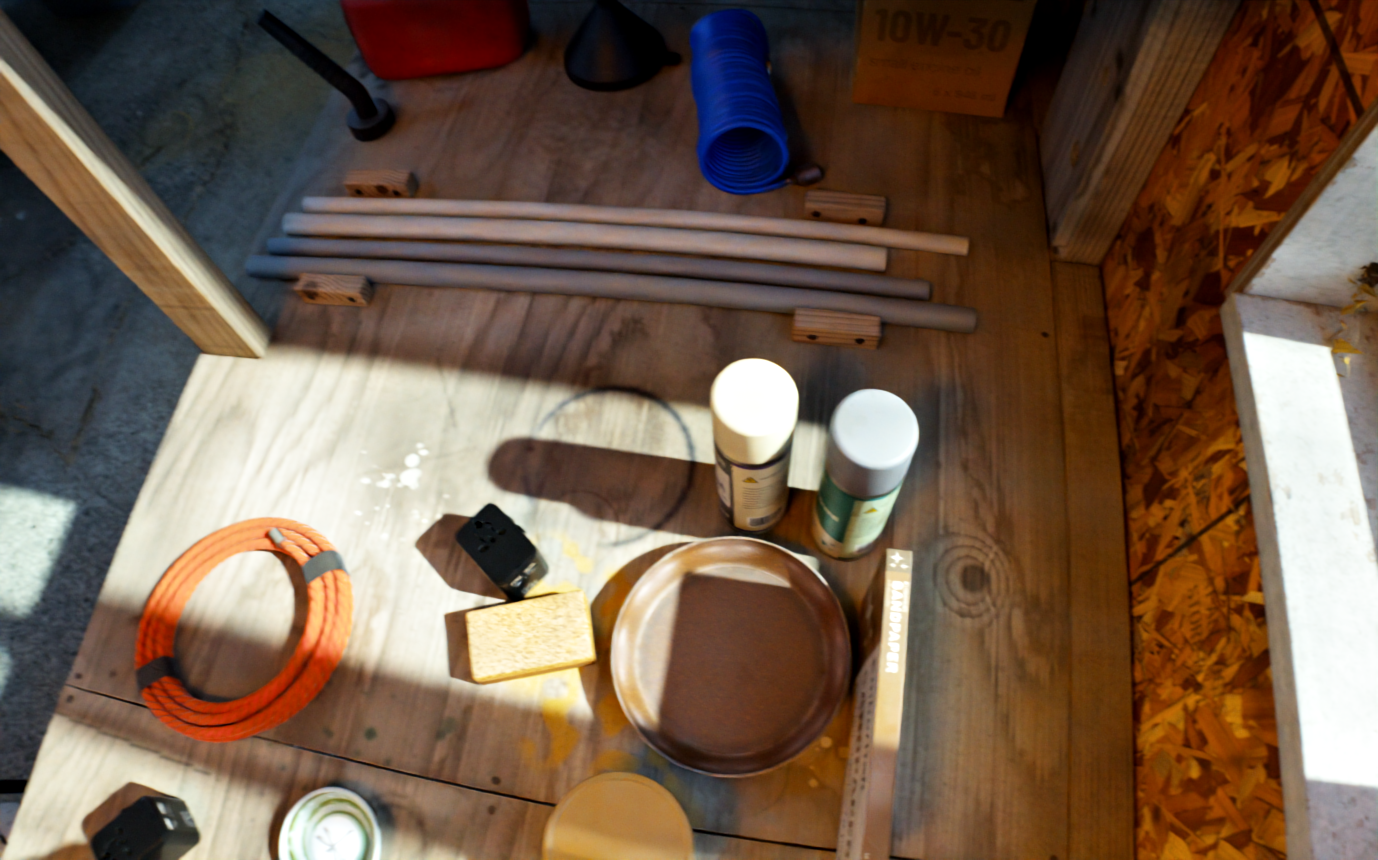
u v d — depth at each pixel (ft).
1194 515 1.973
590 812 1.920
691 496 2.553
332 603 2.418
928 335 2.735
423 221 3.035
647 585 2.369
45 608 6.138
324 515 2.628
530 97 3.420
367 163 3.338
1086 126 2.517
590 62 3.322
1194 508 1.977
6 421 7.030
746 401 1.930
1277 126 1.675
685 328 2.822
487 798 2.206
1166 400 2.208
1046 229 2.939
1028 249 2.863
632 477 2.597
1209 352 1.966
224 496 2.692
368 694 2.359
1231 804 1.608
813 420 2.631
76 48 9.724
